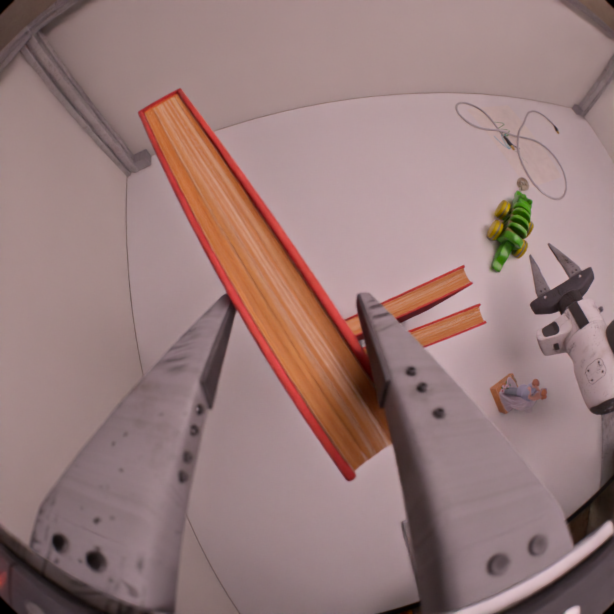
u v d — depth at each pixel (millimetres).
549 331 387
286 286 109
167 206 662
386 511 517
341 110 700
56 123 362
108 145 562
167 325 607
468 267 607
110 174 599
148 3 273
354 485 532
